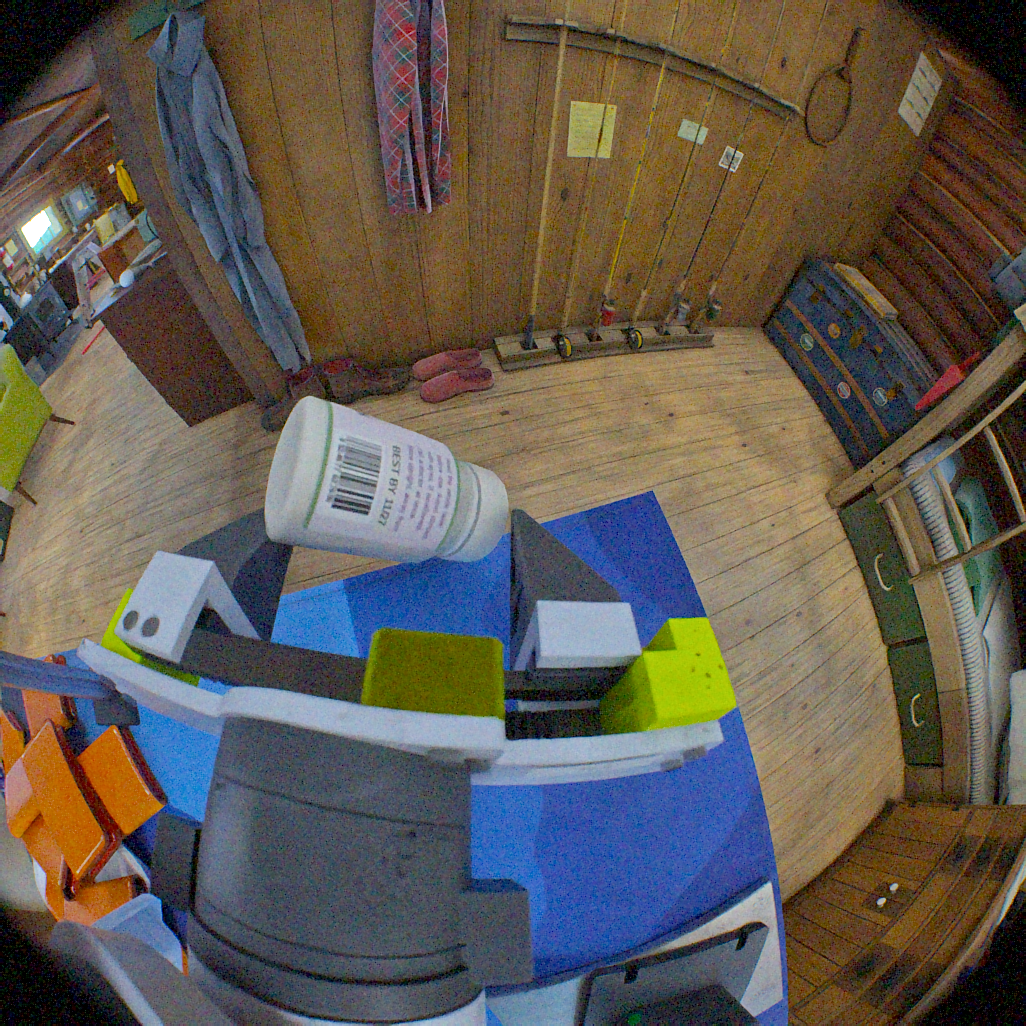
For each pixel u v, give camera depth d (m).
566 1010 0.085
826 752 0.868
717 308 1.282
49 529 0.991
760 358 1.585
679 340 1.516
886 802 0.720
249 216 0.557
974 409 0.802
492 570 0.218
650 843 0.155
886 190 0.702
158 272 0.633
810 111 0.474
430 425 1.291
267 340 0.981
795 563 1.155
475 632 0.203
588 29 0.336
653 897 0.137
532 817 0.163
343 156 0.592
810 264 1.178
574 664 0.078
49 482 1.099
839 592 1.115
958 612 0.661
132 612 0.057
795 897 0.598
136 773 0.122
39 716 0.106
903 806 0.607
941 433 1.049
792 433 1.400
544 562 0.113
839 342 1.223
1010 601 0.595
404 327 1.218
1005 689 0.454
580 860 0.151
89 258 1.262
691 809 0.163
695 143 0.656
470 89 0.511
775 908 0.119
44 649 0.746
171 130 0.252
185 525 1.090
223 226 0.550
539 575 0.106
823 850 0.688
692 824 0.159
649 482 1.247
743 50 0.329
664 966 0.097
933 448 0.899
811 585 1.123
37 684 0.076
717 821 0.158
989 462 0.812
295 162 0.549
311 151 0.541
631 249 1.134
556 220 0.973
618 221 1.009
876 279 1.177
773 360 1.595
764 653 1.026
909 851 0.377
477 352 1.399
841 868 0.567
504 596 0.212
